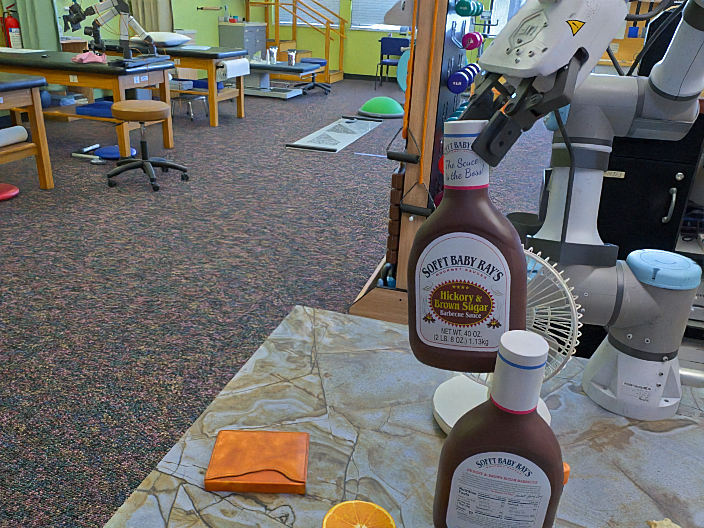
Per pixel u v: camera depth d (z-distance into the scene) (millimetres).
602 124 758
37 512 1611
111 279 2934
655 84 729
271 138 6072
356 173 4972
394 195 2162
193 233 3550
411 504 654
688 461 738
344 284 3002
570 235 776
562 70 503
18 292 2765
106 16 4987
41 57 4937
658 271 754
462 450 545
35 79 3848
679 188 1904
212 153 5379
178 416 2004
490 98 584
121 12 4550
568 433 777
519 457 529
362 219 3919
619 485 695
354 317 1037
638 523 644
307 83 9168
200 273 3044
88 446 1853
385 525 587
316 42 11051
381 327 1009
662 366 796
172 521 618
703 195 2388
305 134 6331
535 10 539
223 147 5613
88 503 1647
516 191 4694
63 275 2950
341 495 661
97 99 7238
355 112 7752
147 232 3531
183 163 5014
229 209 3982
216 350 2388
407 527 625
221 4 9627
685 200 1912
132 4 7526
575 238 773
